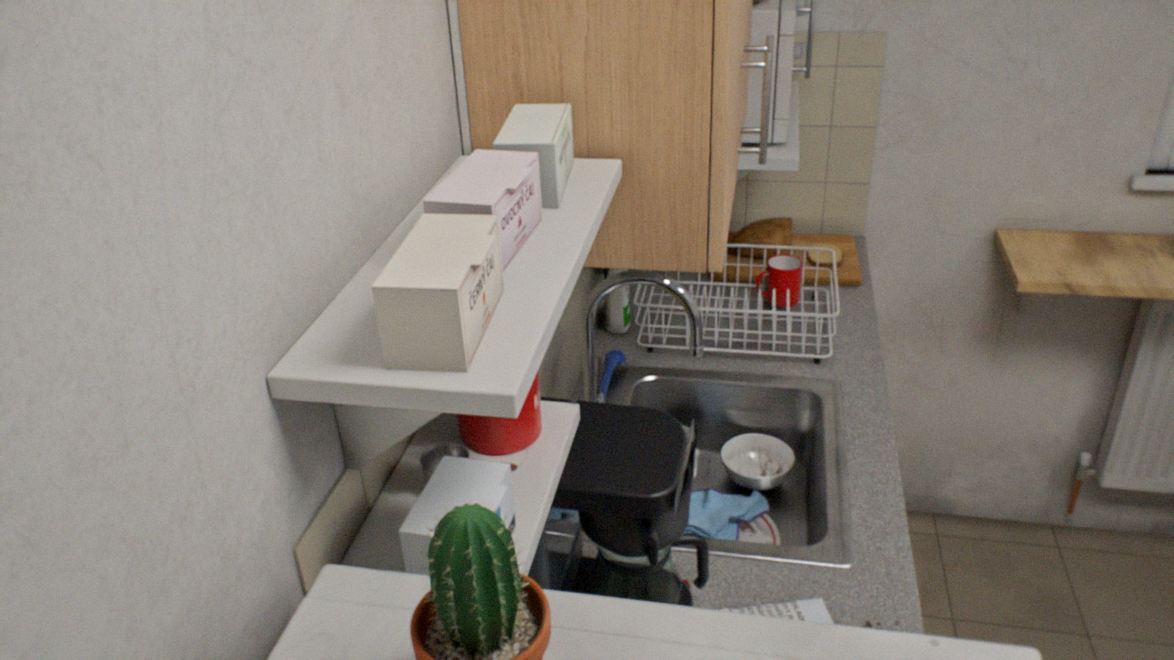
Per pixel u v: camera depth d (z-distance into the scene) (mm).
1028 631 2485
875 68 2290
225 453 688
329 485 860
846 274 2274
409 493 961
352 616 712
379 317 711
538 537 919
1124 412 2499
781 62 1816
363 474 923
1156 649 2416
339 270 854
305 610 719
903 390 2710
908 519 2875
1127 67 2181
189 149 624
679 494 1175
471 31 1091
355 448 875
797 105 2149
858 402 1850
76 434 537
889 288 2566
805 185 2468
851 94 2332
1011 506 2827
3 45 470
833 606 1402
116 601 579
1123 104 2221
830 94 2342
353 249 880
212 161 651
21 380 494
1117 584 2611
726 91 1066
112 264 558
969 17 2197
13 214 483
